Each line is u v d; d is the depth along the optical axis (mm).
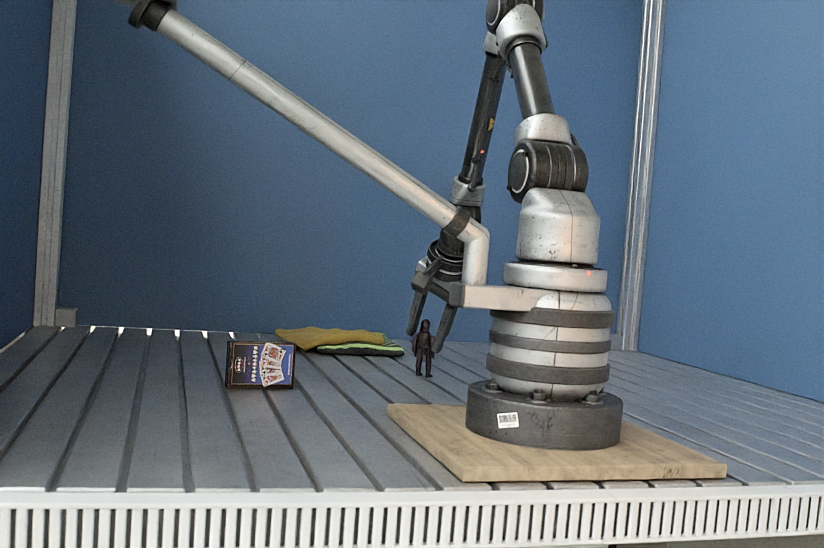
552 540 784
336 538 724
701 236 1806
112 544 676
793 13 1562
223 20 1753
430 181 1898
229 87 1765
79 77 1684
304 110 842
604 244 2026
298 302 1835
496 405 912
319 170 1829
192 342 1601
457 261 1281
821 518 865
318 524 719
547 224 925
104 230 1717
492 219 1944
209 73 1752
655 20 1981
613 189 2023
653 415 1213
